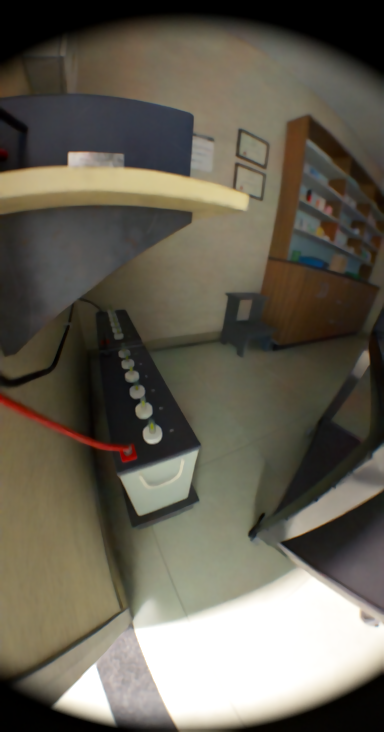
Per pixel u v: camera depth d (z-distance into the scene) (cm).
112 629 21.0
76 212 17.0
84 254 20.1
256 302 173.6
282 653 24.2
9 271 17.1
